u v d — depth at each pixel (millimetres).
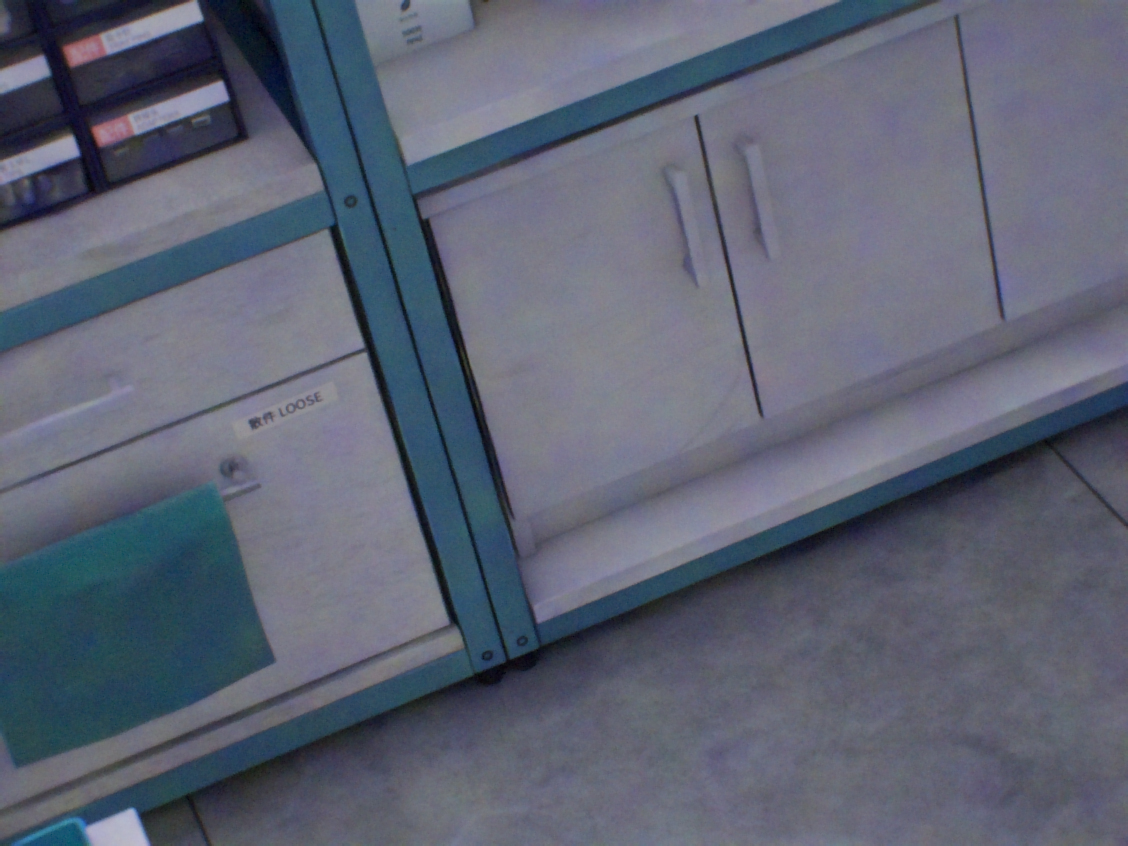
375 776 2518
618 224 2435
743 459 2643
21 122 2250
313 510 2428
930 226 2549
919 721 2440
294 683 2508
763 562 2637
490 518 2486
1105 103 2551
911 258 2559
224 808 2524
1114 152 2581
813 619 2564
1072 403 2644
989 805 2351
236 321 2314
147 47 2305
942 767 2394
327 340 2352
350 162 2271
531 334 2458
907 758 2409
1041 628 2499
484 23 2383
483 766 2501
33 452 2308
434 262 2416
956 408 2640
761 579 2619
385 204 2300
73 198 2285
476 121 2283
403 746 2541
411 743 2542
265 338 2331
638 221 2440
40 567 2308
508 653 2565
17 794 2463
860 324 2575
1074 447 2677
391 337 2363
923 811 2359
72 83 2283
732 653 2551
